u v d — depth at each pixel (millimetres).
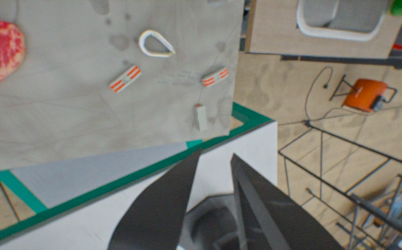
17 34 158
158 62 221
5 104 180
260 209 75
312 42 434
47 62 180
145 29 202
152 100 237
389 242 5282
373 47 532
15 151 199
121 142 242
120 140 240
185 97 253
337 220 3453
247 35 377
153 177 363
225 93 276
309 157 2173
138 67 215
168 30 212
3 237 314
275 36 387
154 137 258
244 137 418
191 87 251
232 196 473
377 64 908
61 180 817
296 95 1664
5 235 317
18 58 164
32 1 160
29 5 160
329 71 1715
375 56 553
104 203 342
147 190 69
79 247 359
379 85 1610
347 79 1872
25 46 169
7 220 1098
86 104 208
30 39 169
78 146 222
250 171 98
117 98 219
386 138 2847
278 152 1649
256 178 92
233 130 451
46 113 196
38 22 167
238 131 441
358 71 1891
